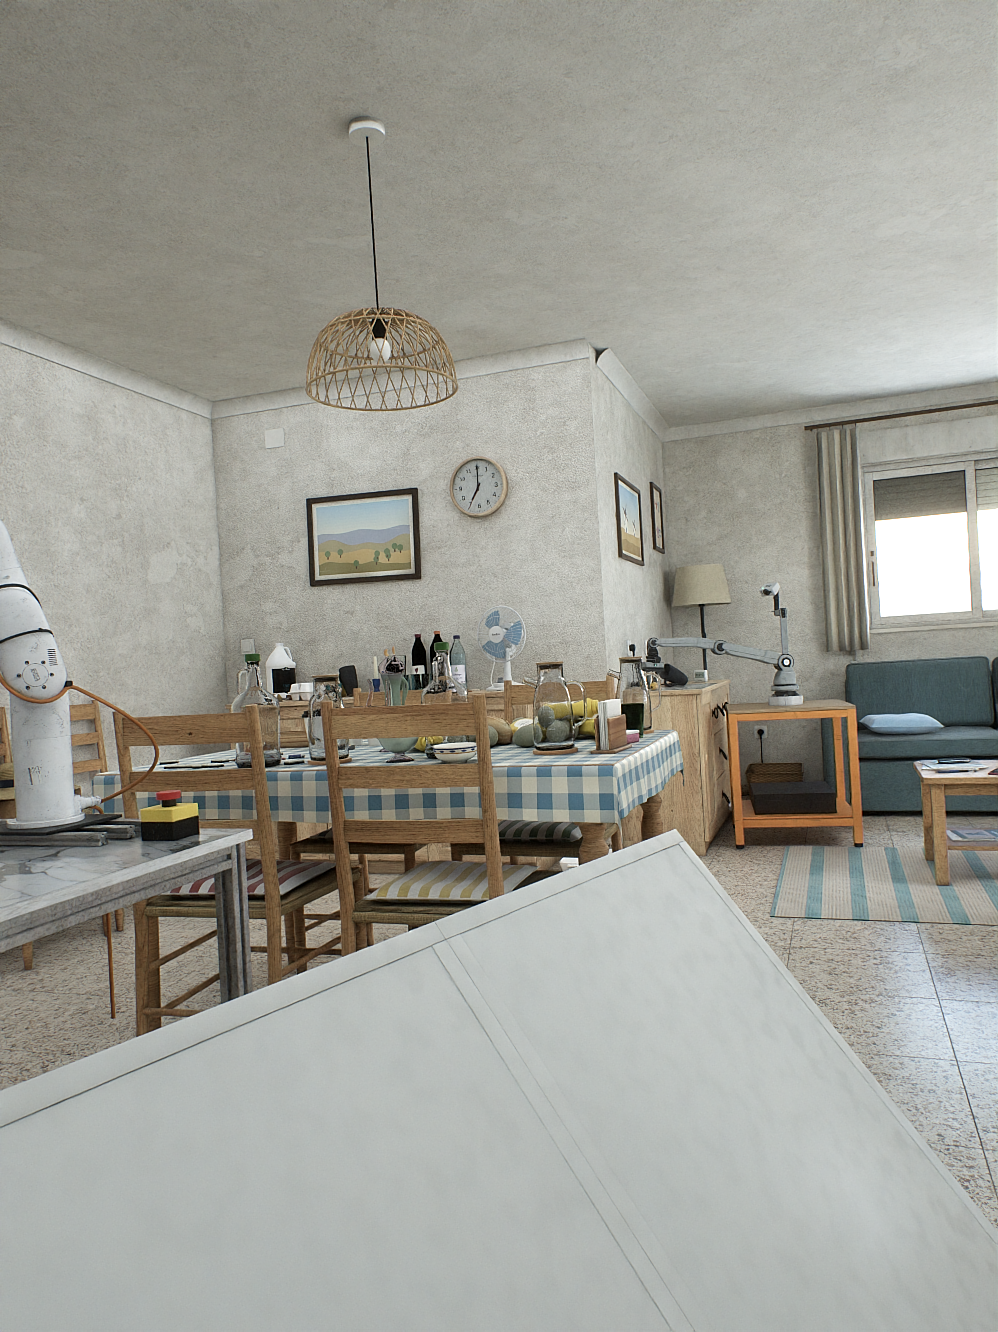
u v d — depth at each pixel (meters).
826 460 6.059
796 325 4.518
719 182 3.099
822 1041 0.853
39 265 3.430
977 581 5.885
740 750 6.357
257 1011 0.528
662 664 4.819
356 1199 0.487
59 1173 0.416
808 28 2.368
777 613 5.210
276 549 5.167
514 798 2.113
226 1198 0.449
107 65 2.356
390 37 2.304
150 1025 2.535
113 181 2.888
